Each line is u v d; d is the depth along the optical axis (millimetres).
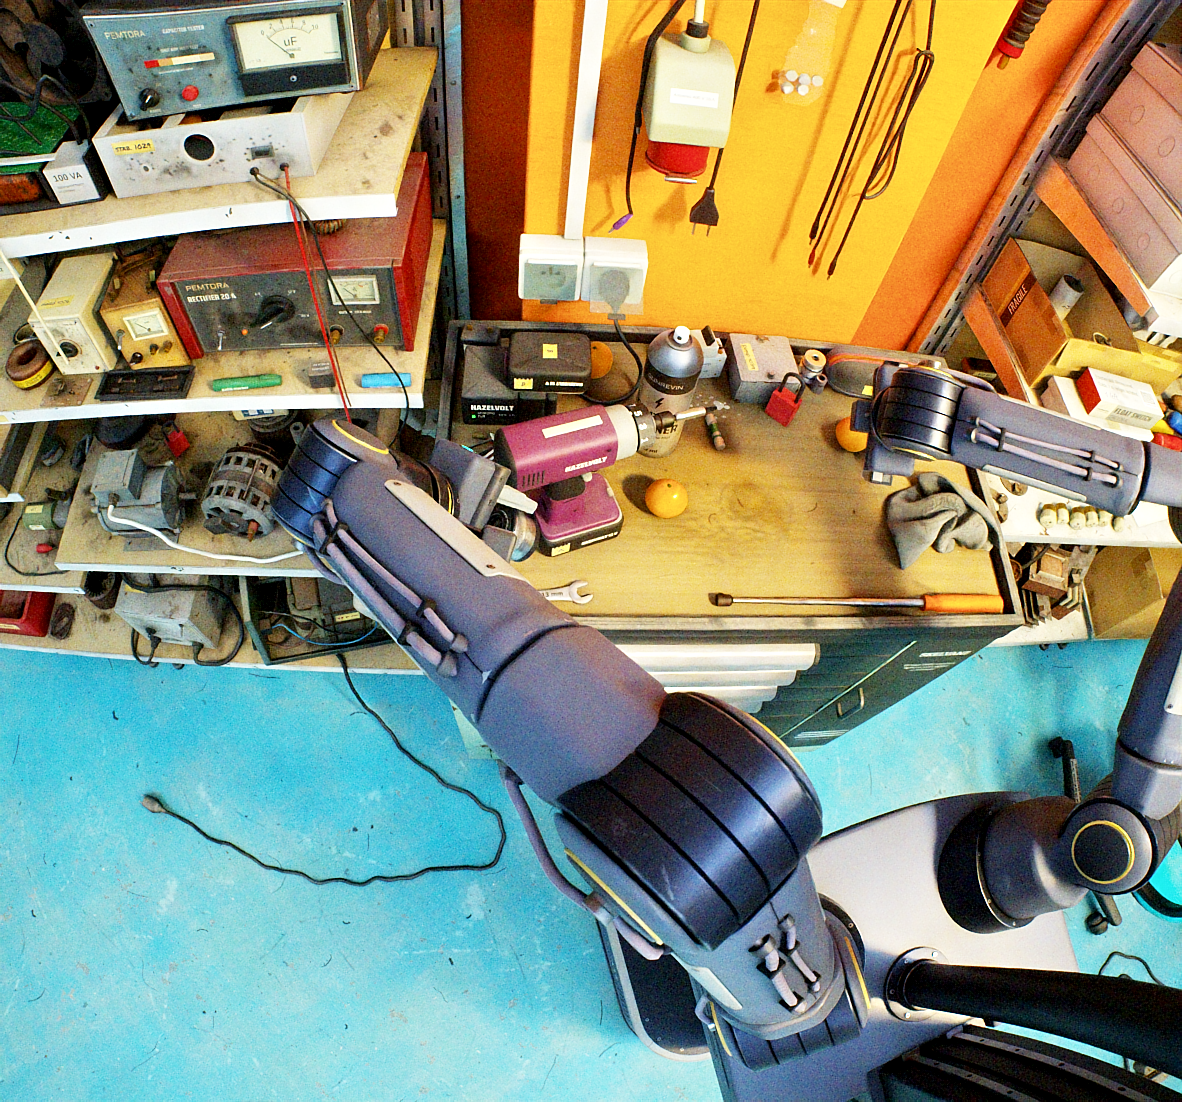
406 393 908
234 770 1621
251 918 1466
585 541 870
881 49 606
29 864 1430
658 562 889
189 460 1318
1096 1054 1399
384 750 1683
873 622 853
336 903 1509
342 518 404
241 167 623
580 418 720
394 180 644
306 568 1239
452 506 536
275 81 553
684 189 852
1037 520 1294
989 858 657
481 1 777
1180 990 338
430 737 1707
